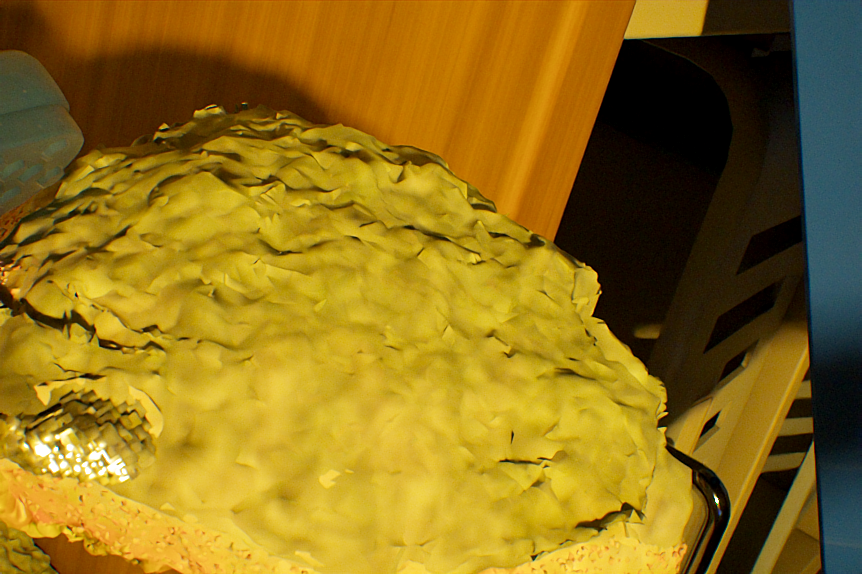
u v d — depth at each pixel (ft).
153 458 0.326
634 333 2.029
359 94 0.761
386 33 0.742
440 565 0.350
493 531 0.352
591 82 0.722
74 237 0.376
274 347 0.346
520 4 0.687
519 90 0.697
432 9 0.720
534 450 0.368
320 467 0.335
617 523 0.364
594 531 0.357
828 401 0.870
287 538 0.328
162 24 0.845
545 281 0.407
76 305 0.347
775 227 1.862
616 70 1.962
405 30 0.733
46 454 0.323
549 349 0.389
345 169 0.409
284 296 0.361
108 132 0.896
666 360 1.309
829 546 0.889
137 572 0.968
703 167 1.854
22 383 0.323
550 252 0.410
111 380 0.328
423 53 0.729
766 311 1.735
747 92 1.207
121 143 0.890
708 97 1.884
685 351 1.307
